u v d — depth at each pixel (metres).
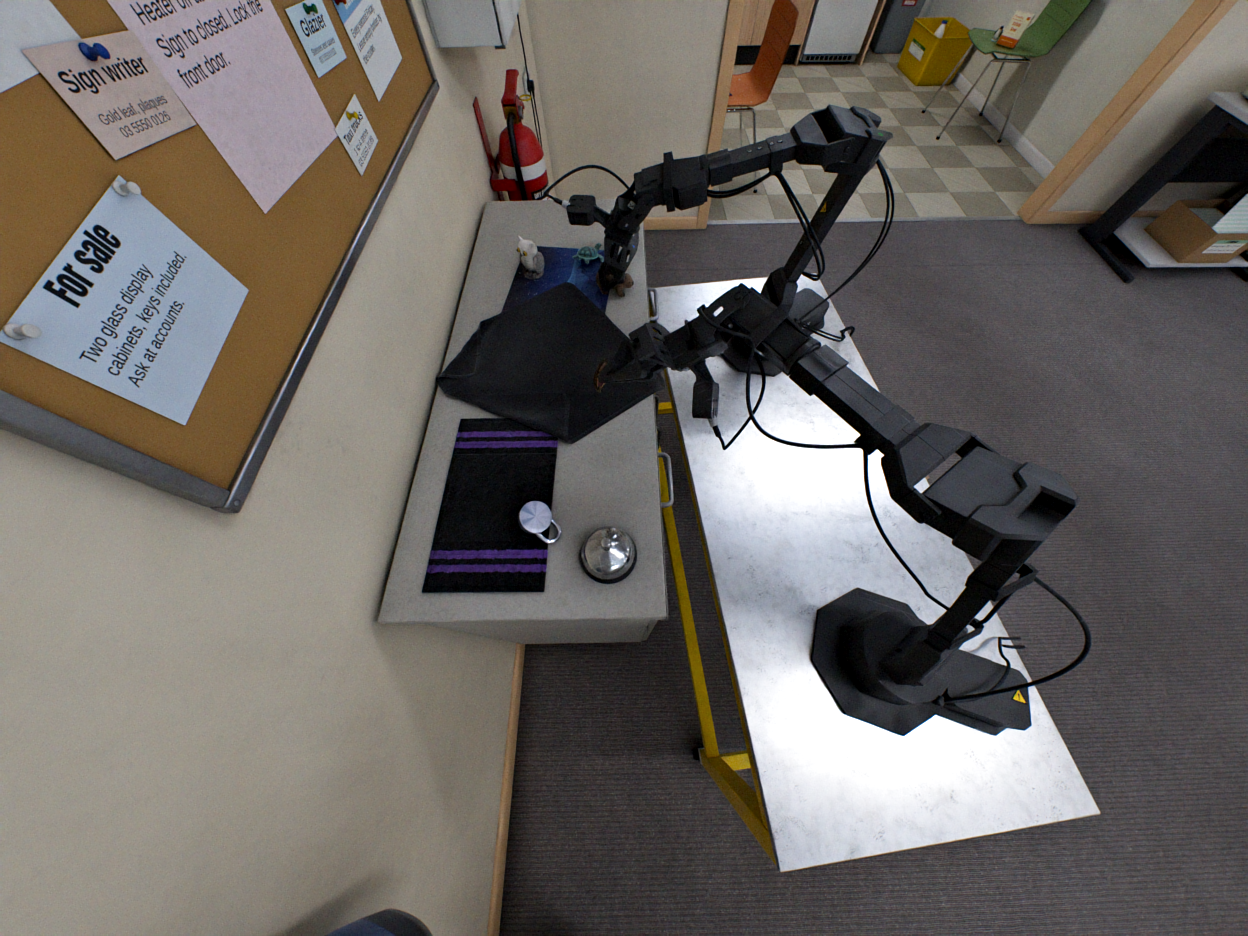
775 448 0.829
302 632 0.441
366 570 0.552
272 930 0.393
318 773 0.458
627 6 1.586
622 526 0.606
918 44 3.237
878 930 1.005
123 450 0.272
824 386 0.413
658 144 2.017
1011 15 2.829
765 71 2.220
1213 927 0.995
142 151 0.289
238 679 0.367
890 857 1.071
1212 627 1.329
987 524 0.316
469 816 0.879
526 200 1.130
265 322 0.390
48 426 0.236
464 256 0.917
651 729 1.216
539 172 1.103
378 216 0.567
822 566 0.713
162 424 0.300
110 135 0.270
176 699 0.315
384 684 0.587
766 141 0.604
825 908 1.026
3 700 0.226
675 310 1.025
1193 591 1.385
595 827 1.109
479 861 0.929
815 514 0.760
